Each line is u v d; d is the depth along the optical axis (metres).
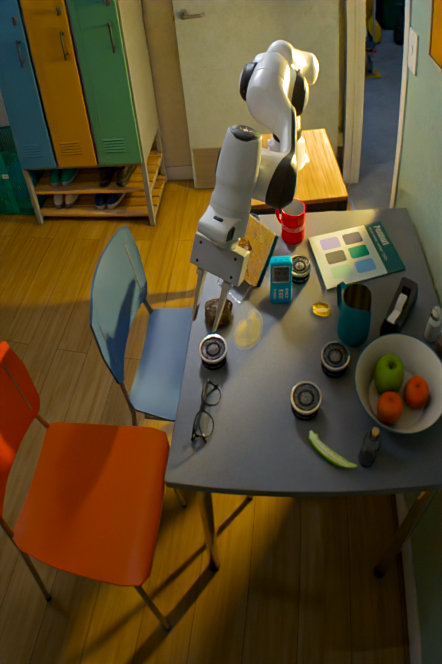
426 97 1.142
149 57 2.777
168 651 1.023
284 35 2.379
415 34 1.177
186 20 2.504
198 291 0.921
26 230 3.019
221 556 1.239
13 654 1.050
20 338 2.241
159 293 2.322
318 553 1.158
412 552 0.990
